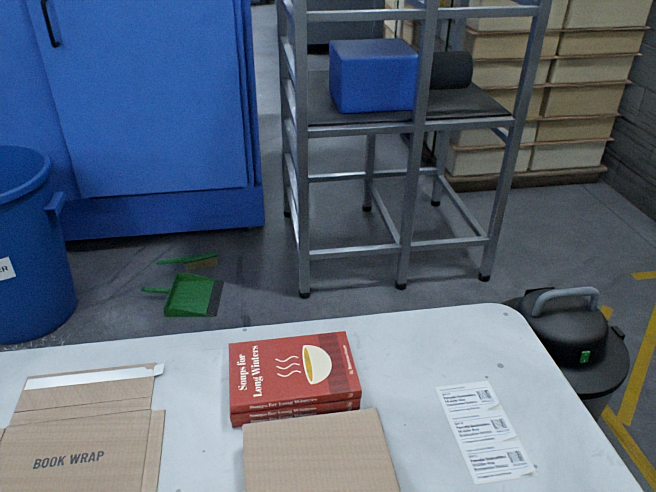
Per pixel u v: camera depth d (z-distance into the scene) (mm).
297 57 1803
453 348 1110
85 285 2456
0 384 1024
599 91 2965
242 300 2375
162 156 2424
